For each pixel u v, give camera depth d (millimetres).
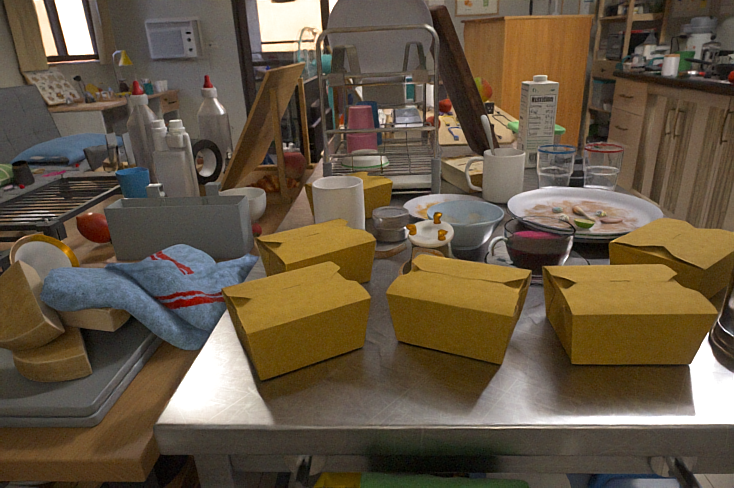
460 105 1287
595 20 4758
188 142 1170
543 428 418
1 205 1078
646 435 416
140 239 875
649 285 497
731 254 578
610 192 915
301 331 484
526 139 1202
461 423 424
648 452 422
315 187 746
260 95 1043
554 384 466
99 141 3455
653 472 462
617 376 473
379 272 709
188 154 1180
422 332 521
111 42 4851
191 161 1187
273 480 1360
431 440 428
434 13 1094
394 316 527
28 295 563
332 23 1128
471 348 502
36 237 731
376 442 432
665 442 417
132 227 866
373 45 1179
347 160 1087
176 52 4922
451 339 508
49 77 3972
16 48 3664
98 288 564
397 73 941
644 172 3009
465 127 1362
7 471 466
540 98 1164
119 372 536
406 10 1111
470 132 1327
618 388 457
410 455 437
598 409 433
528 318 577
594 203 912
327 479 1130
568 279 514
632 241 603
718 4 3158
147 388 550
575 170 1053
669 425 413
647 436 416
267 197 1180
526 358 506
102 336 622
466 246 755
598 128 4523
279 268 620
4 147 3263
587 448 424
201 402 464
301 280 541
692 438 415
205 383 490
